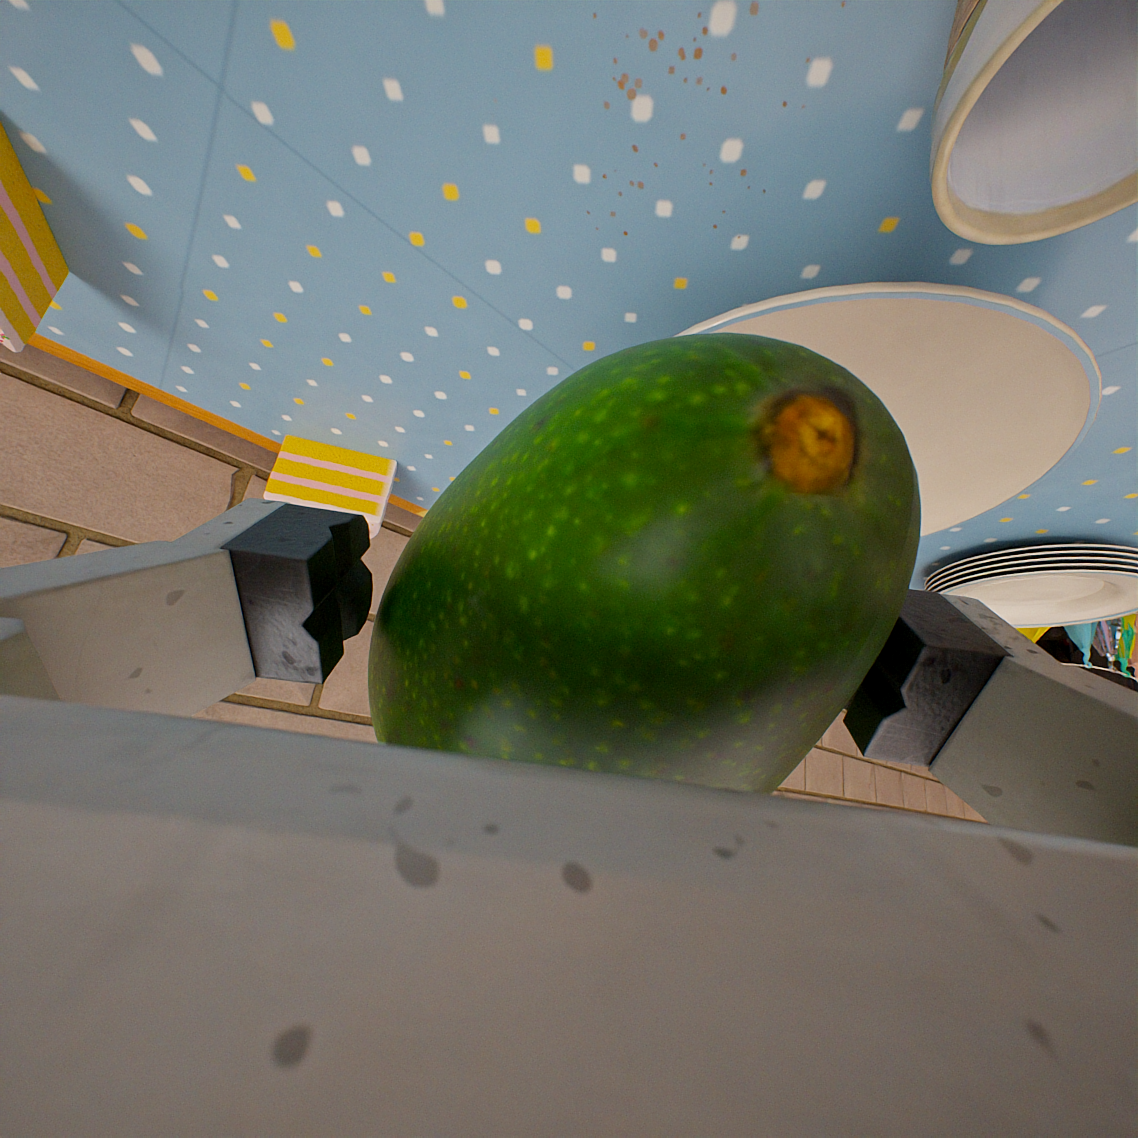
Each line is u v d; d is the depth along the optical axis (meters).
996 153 0.172
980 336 0.254
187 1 0.231
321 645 0.063
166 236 0.339
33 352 0.493
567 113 0.244
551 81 0.234
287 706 0.585
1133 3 0.168
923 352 0.267
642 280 0.319
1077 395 0.281
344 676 0.629
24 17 0.248
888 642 0.064
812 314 0.254
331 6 0.223
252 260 0.345
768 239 0.285
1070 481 0.445
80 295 0.400
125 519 0.515
